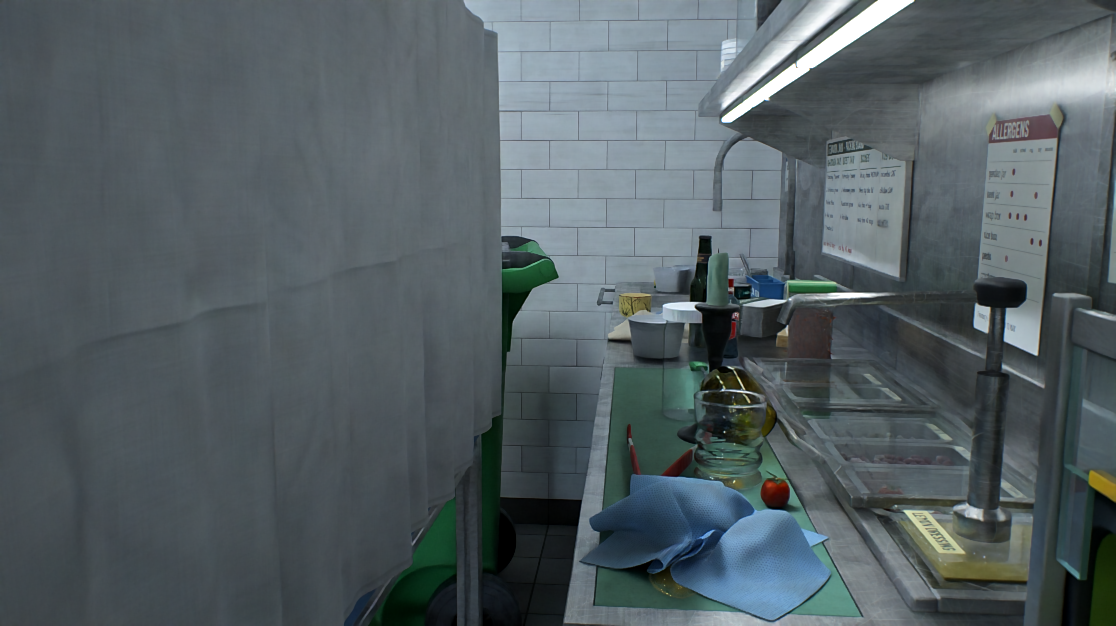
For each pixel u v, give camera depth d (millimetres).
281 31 691
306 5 729
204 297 586
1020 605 698
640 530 837
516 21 3063
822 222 2380
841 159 2130
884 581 760
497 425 2258
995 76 1260
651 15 3023
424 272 1180
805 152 2307
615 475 1036
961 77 1391
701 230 3114
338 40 839
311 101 745
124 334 497
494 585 2284
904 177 1628
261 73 669
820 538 849
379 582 986
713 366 1176
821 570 771
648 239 3133
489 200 1633
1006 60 1224
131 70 491
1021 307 1159
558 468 3282
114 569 501
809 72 1443
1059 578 552
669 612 703
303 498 762
